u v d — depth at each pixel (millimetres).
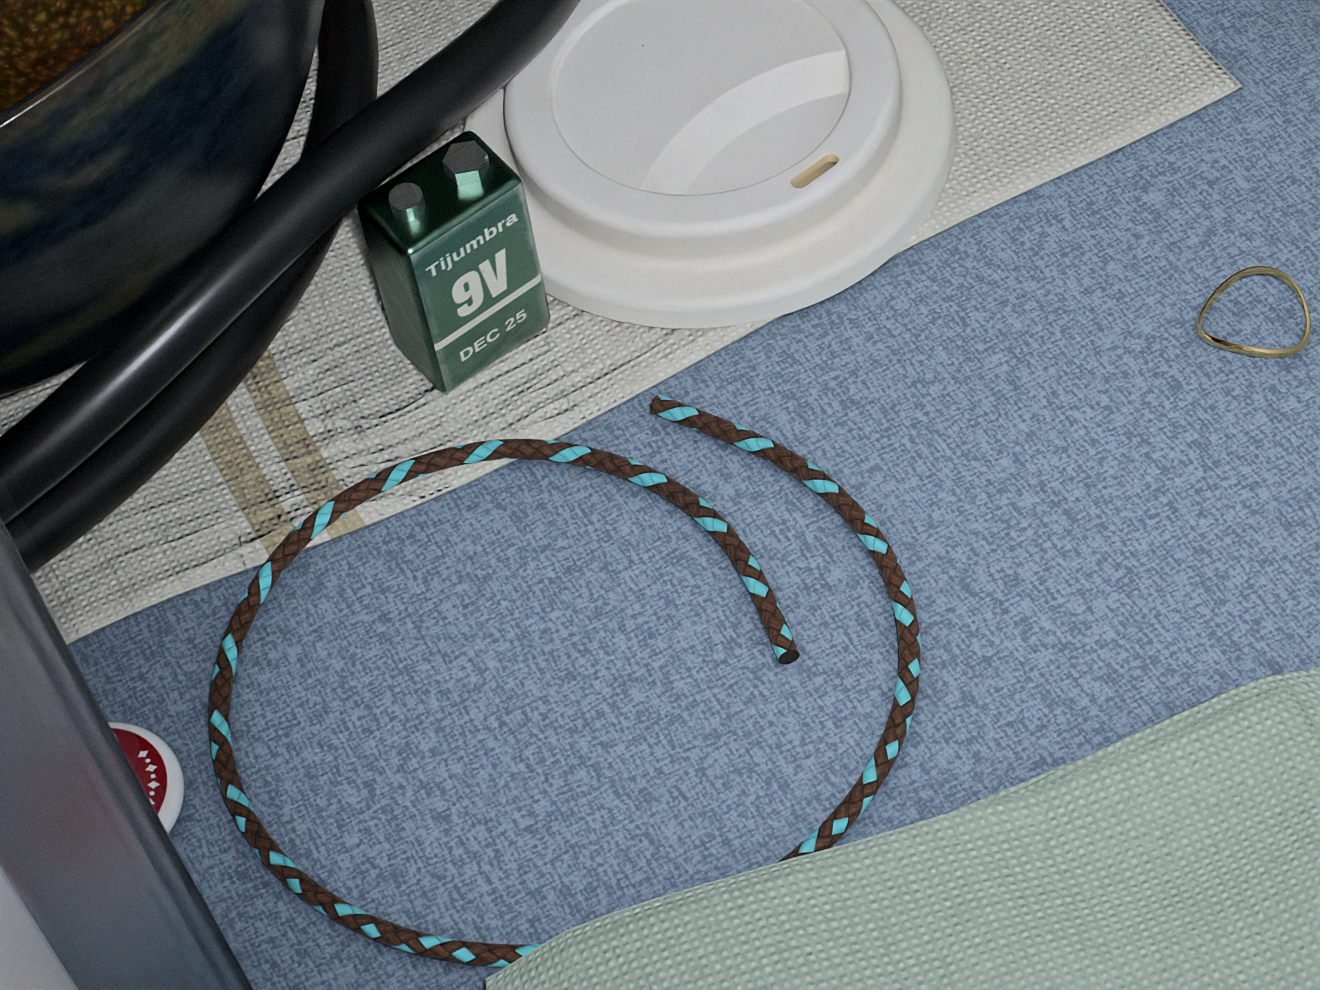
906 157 585
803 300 569
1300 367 552
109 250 515
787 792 500
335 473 553
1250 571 523
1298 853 468
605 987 460
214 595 537
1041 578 525
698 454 550
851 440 549
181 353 511
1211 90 601
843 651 518
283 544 538
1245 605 518
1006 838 474
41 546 532
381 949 485
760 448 545
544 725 513
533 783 505
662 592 530
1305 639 512
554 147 576
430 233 529
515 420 558
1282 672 508
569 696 516
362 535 544
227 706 517
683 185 578
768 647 520
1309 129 593
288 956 485
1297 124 594
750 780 502
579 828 498
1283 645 512
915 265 577
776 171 580
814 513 539
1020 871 469
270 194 521
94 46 526
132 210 511
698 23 597
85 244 508
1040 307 567
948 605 523
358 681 522
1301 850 468
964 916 464
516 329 564
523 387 563
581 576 534
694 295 565
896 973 459
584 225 570
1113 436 545
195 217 533
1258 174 586
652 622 526
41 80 527
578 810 501
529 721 513
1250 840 471
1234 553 525
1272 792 476
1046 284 571
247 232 516
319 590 536
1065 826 474
